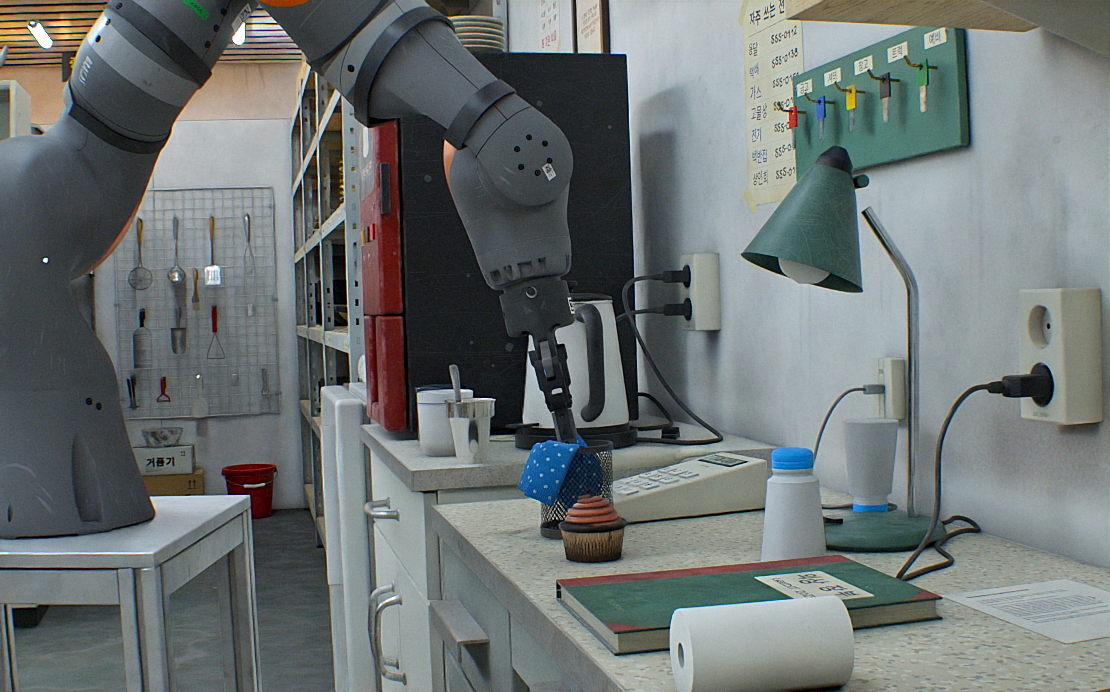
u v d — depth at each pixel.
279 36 8.261
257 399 6.673
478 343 2.125
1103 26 0.985
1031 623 0.956
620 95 2.176
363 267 2.337
